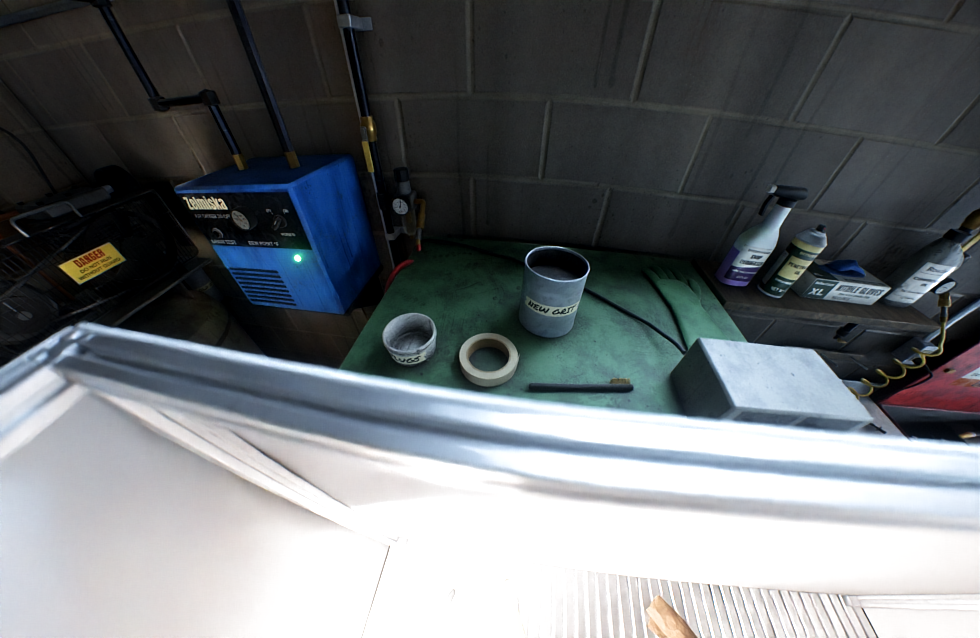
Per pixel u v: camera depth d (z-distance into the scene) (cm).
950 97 46.9
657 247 84.4
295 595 41.4
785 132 57.9
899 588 48.7
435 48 58.5
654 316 60.8
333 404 13.4
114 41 61.7
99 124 78.3
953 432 113.6
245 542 31.9
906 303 64.2
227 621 29.3
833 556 29.5
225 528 29.2
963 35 40.8
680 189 71.8
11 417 12.9
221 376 14.0
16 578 14.0
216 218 64.3
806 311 64.2
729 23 47.7
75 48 63.3
